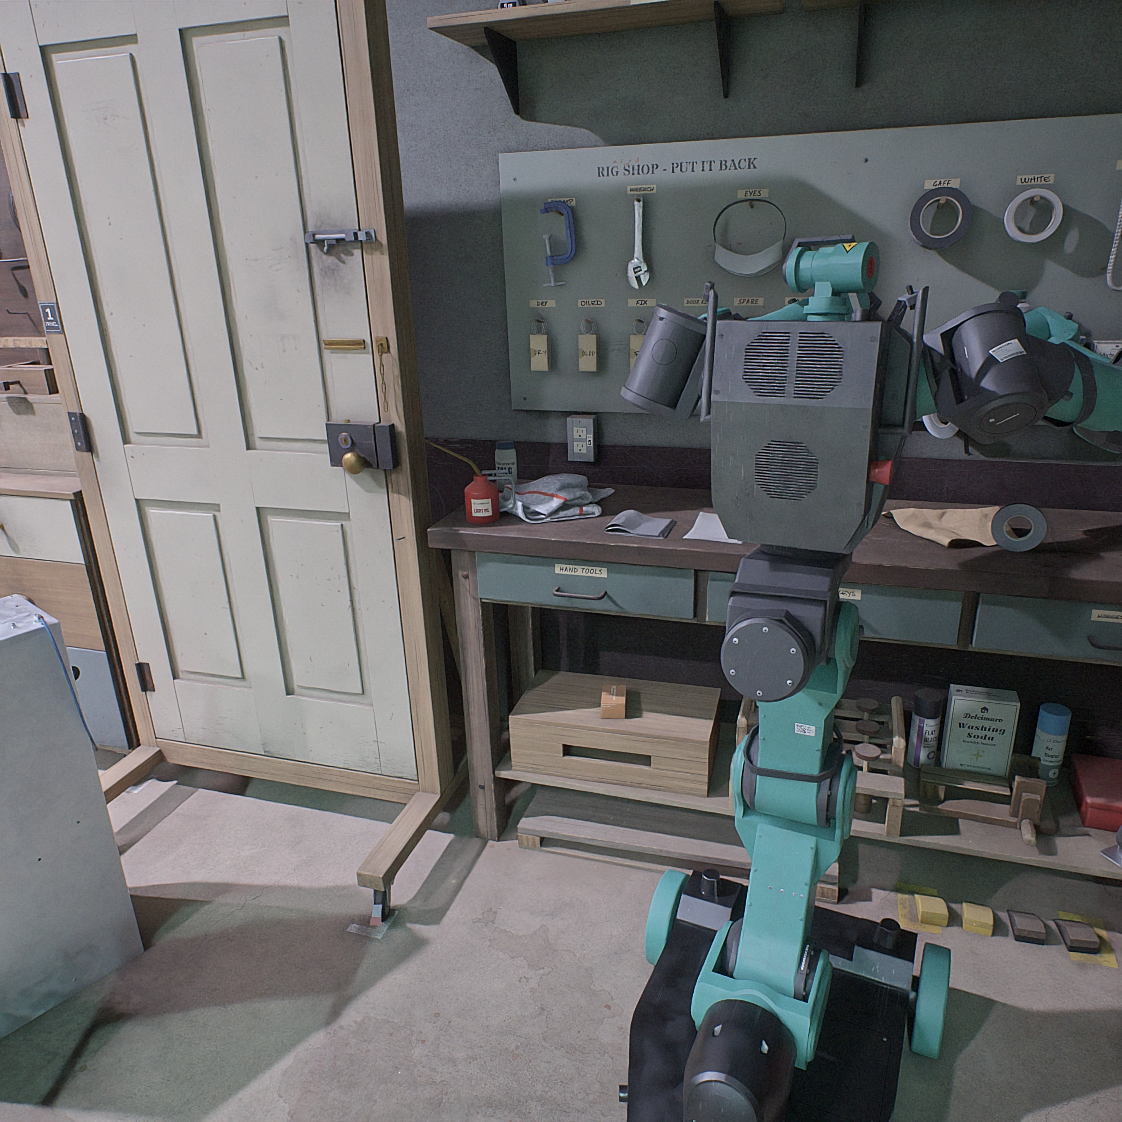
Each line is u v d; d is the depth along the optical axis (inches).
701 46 76.41
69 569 93.58
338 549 82.90
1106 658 65.48
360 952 77.71
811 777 55.57
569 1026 69.75
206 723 95.89
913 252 76.15
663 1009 62.99
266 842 92.42
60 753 69.29
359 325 74.02
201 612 90.83
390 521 79.89
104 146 75.69
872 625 70.17
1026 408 42.26
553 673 94.38
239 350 78.93
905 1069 65.26
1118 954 74.76
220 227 75.29
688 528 77.22
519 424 93.91
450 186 87.42
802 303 65.02
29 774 67.82
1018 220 72.96
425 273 91.36
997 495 81.28
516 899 83.29
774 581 46.63
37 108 76.10
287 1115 63.40
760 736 56.40
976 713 82.90
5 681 65.13
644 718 85.04
